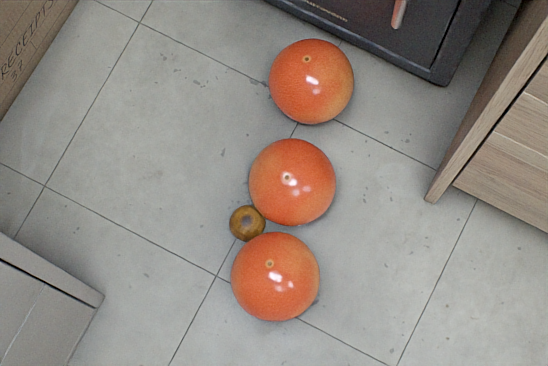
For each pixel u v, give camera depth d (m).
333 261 1.536
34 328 1.233
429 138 1.578
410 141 1.577
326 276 1.531
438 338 1.511
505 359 1.504
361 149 1.574
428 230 1.546
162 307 1.521
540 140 1.084
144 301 1.523
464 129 1.327
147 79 1.599
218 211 1.553
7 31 1.444
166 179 1.564
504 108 1.050
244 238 1.525
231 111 1.588
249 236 1.521
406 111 1.588
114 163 1.569
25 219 1.550
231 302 1.522
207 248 1.540
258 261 1.414
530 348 1.507
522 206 1.336
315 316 1.518
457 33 1.328
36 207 1.554
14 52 1.500
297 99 1.480
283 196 1.439
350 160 1.571
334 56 1.488
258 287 1.408
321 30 1.617
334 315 1.518
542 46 0.876
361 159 1.571
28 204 1.555
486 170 1.270
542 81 0.943
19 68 1.546
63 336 1.392
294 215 1.455
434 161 1.570
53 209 1.554
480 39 1.614
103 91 1.595
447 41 1.369
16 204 1.555
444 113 1.587
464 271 1.533
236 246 1.541
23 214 1.552
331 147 1.575
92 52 1.609
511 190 1.295
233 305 1.521
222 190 1.560
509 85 0.989
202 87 1.596
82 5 1.627
